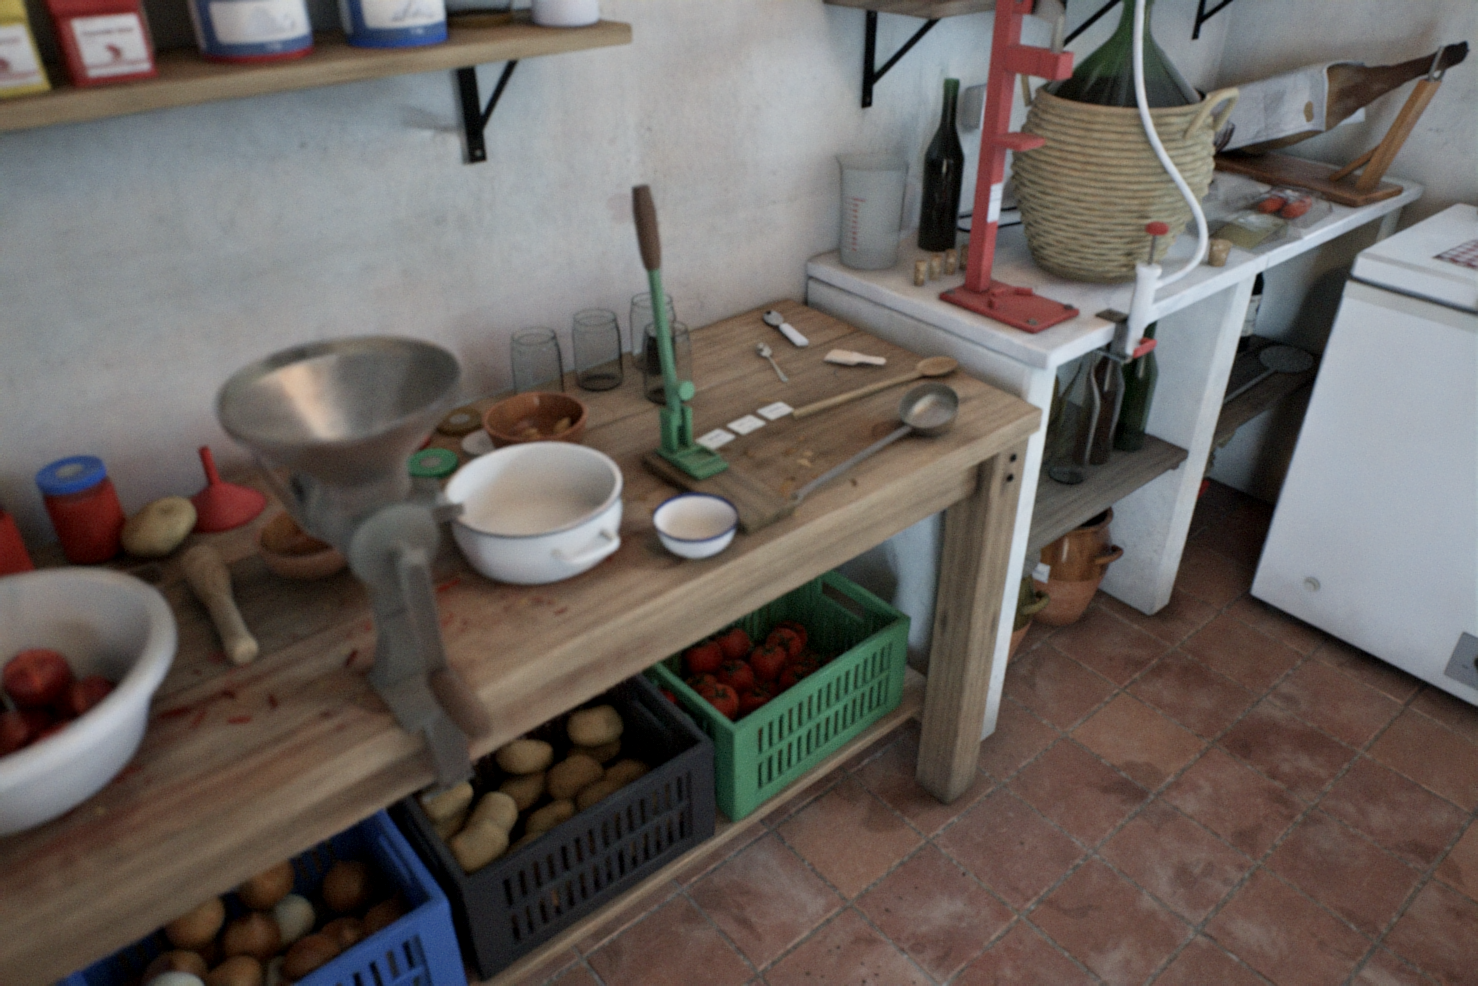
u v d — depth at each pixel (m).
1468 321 1.852
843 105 1.829
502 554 1.151
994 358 1.646
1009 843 1.846
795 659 1.872
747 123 1.709
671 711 1.572
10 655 1.023
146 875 0.882
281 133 1.258
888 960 1.656
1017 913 1.729
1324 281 2.465
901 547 1.983
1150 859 1.815
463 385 1.564
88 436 1.257
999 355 1.640
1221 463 2.837
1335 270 2.438
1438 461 1.972
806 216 1.880
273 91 1.031
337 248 1.358
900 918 1.720
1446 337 1.889
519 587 1.180
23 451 1.218
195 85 0.985
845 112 1.838
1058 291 1.769
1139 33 1.556
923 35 1.709
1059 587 2.253
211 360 1.314
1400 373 1.971
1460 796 1.927
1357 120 2.245
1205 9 2.435
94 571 1.026
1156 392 2.160
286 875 1.406
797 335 1.730
